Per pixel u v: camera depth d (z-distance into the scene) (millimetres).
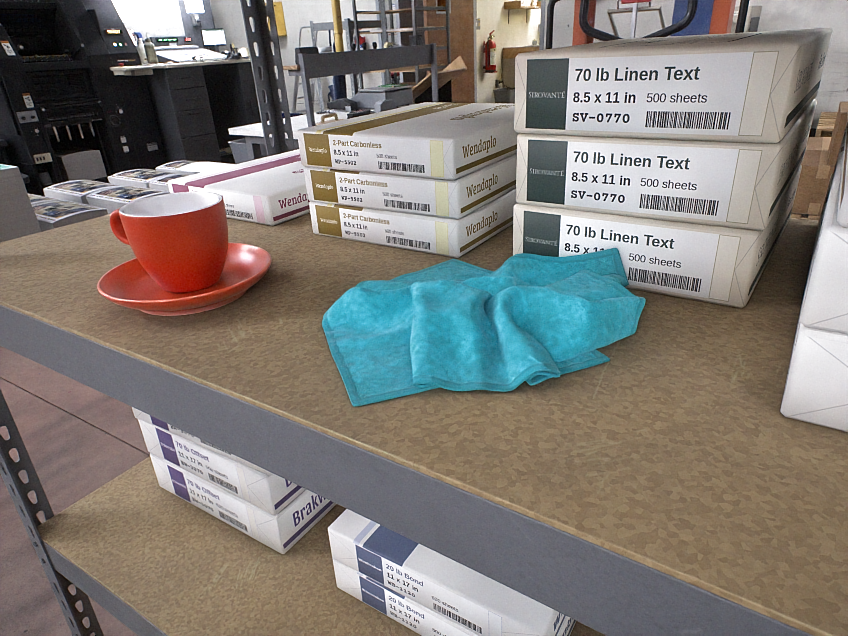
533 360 407
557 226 570
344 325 505
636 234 529
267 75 1088
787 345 446
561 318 448
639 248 532
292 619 735
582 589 306
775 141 445
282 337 499
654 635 291
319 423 385
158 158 5739
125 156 5438
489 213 689
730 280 499
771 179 457
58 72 4888
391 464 354
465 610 638
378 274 620
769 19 5721
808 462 330
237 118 6290
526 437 361
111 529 889
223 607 756
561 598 317
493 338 458
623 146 508
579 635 698
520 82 535
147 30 5890
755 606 254
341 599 757
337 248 703
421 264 641
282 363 459
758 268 523
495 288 494
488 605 618
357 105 3652
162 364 468
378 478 367
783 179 511
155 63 5600
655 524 295
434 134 621
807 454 336
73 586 1445
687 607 273
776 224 574
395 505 368
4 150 4861
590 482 323
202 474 863
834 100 5691
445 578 650
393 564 678
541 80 523
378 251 686
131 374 502
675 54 458
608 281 526
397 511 369
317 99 9114
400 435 369
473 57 7434
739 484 317
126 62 5322
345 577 749
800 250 621
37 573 1488
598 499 311
